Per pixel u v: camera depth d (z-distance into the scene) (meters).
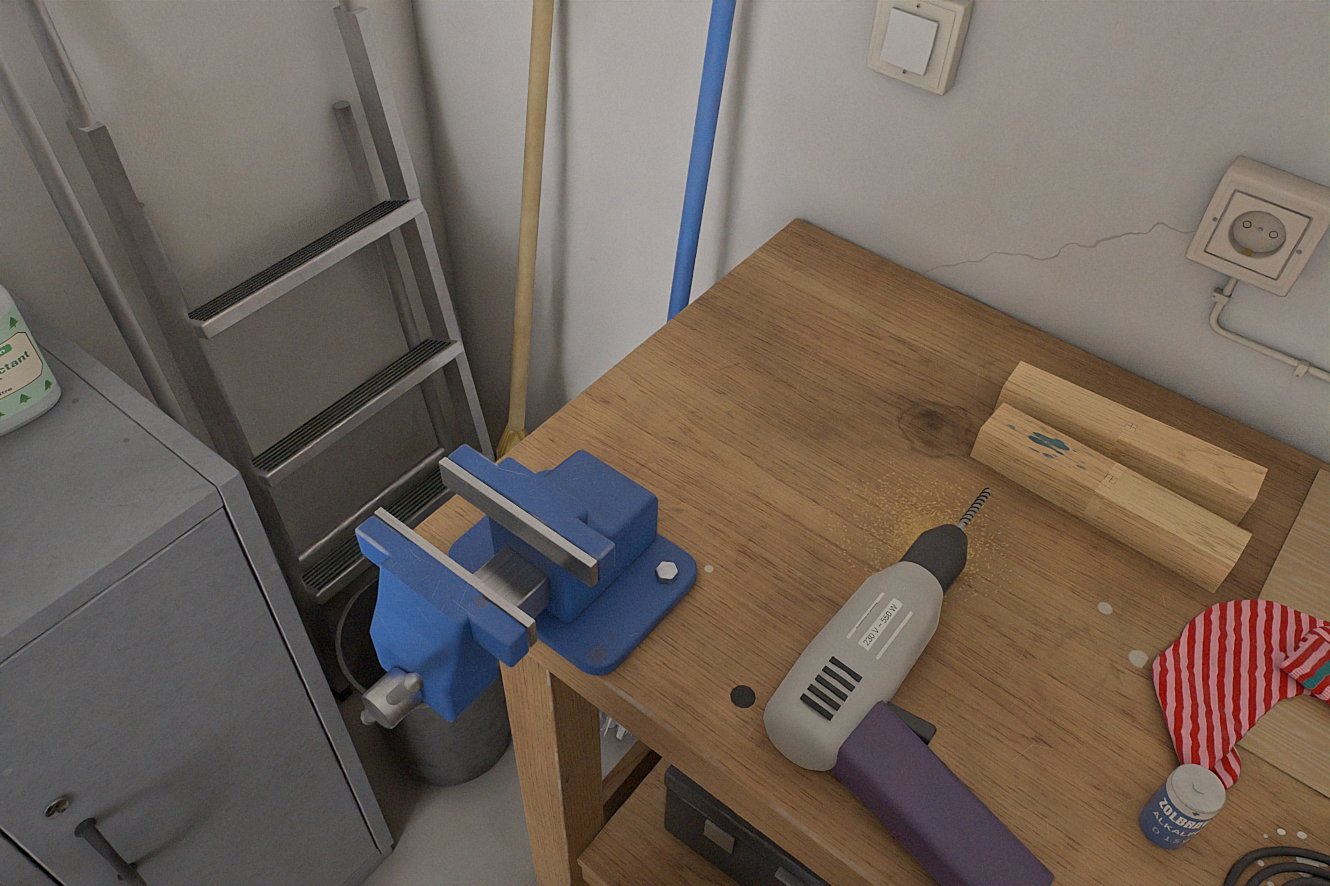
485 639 0.644
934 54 0.914
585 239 1.418
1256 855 0.676
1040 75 0.889
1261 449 0.929
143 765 0.990
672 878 1.289
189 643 0.959
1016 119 0.926
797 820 0.689
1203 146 0.838
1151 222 0.902
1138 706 0.753
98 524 0.861
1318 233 0.791
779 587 0.814
